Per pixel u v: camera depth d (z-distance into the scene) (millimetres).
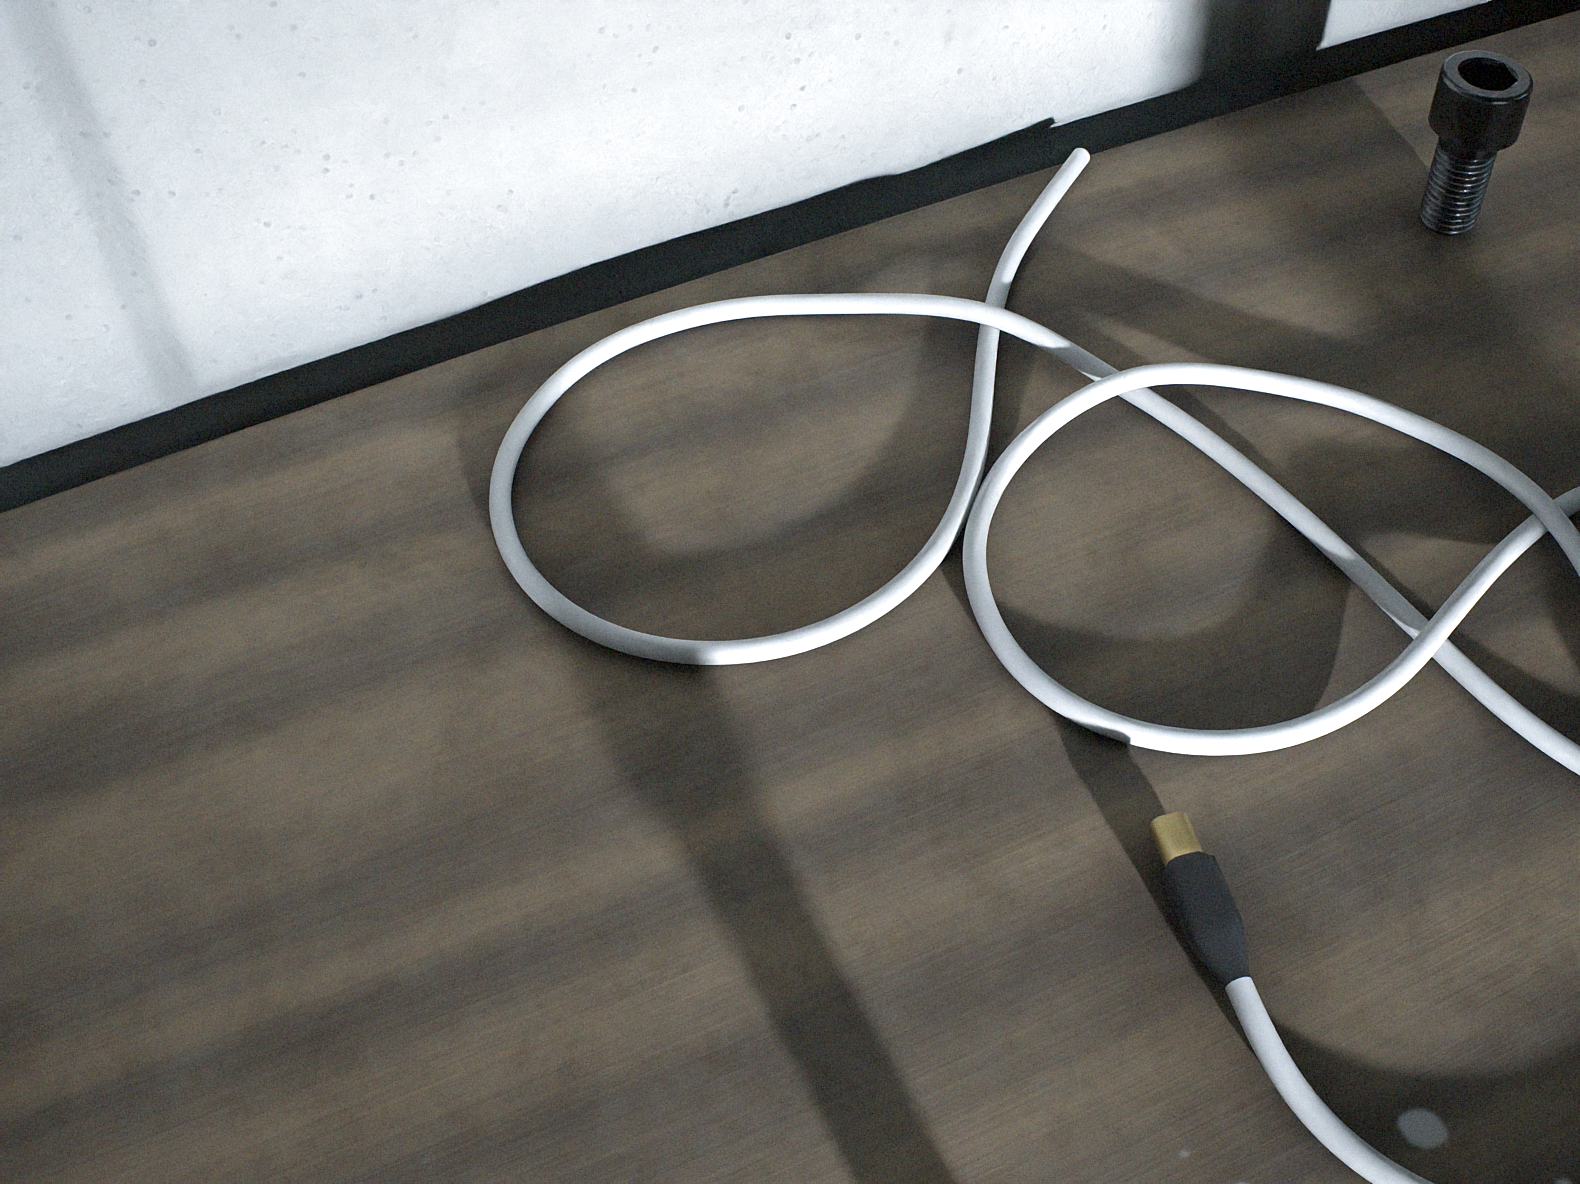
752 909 411
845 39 550
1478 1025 383
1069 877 413
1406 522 484
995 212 582
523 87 511
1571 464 496
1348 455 502
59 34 438
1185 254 564
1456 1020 384
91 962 407
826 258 569
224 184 490
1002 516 491
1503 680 446
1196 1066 380
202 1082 386
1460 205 555
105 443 539
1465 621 459
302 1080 386
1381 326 538
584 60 514
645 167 552
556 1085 384
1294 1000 390
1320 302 546
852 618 460
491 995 399
